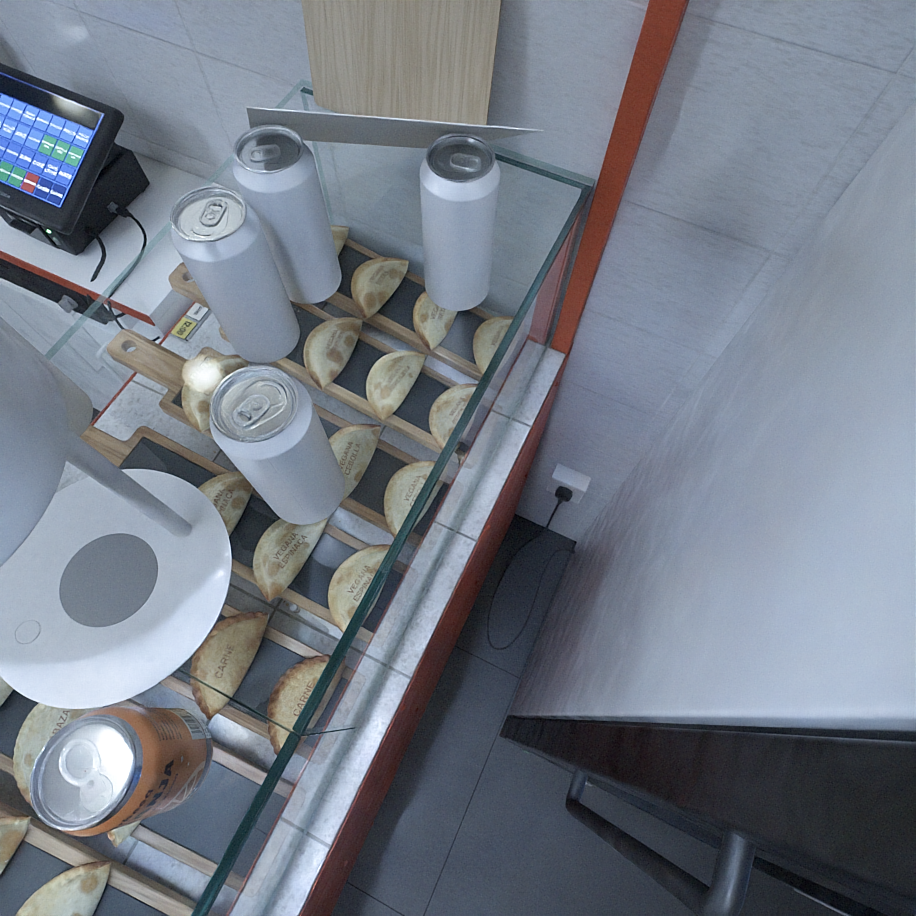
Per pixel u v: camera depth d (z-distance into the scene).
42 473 0.248
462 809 1.438
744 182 0.607
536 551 1.711
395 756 1.101
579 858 1.401
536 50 0.587
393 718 0.727
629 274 0.779
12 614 0.439
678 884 0.341
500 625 1.622
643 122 0.571
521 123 0.662
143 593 0.448
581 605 1.073
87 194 0.849
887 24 0.453
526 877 1.383
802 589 0.311
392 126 0.444
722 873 0.305
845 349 0.394
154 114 0.933
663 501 0.761
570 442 1.237
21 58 0.962
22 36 0.915
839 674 0.249
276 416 0.361
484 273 0.545
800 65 0.500
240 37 0.733
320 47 0.650
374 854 1.396
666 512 0.715
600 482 1.333
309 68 0.727
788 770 0.255
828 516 0.318
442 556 0.792
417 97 0.646
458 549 0.798
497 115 0.667
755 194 0.612
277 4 0.671
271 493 0.415
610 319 0.867
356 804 0.706
